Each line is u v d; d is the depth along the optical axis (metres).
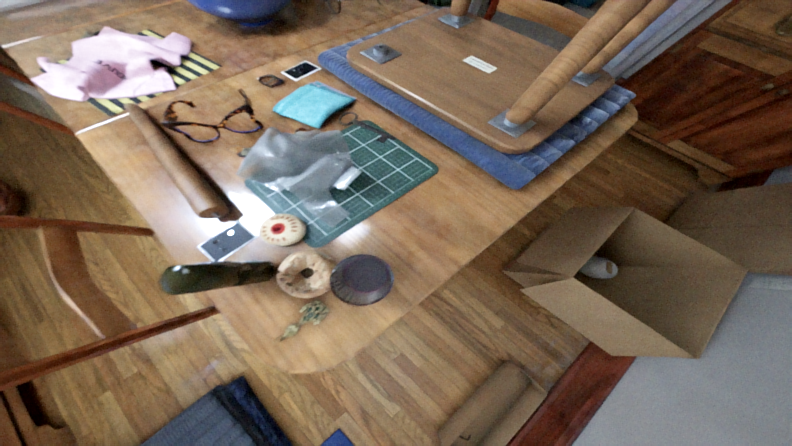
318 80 0.477
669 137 1.214
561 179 0.393
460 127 0.380
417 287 0.311
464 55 0.441
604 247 1.016
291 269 0.294
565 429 0.729
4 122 1.306
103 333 0.359
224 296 0.299
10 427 0.687
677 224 1.101
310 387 0.843
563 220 0.902
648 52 1.274
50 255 0.404
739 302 0.748
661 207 1.211
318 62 0.501
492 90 0.402
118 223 1.080
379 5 0.610
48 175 1.174
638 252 0.910
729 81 0.943
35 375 0.277
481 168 0.391
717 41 0.887
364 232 0.342
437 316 0.957
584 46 0.227
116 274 0.985
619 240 0.924
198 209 0.307
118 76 0.451
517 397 0.848
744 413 0.541
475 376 0.874
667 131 1.201
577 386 0.826
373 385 0.852
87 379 0.832
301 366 0.270
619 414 0.689
